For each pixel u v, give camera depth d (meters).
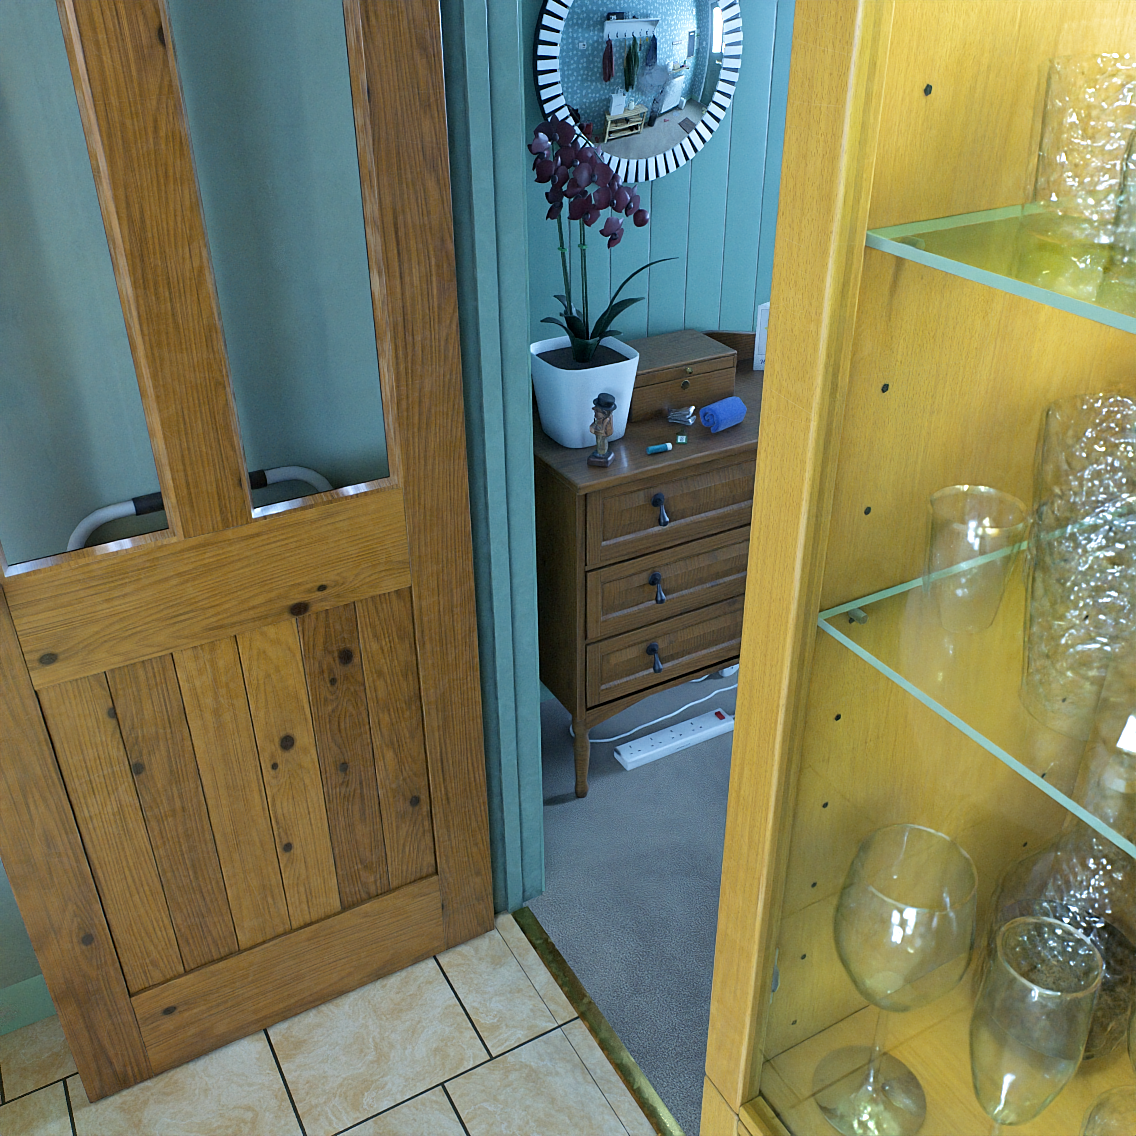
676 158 2.322
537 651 1.997
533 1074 1.940
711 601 2.443
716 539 2.361
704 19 2.210
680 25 2.190
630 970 2.126
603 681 2.394
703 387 2.374
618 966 2.135
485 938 2.194
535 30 2.072
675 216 2.404
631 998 2.072
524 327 1.682
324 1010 2.054
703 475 2.272
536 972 2.124
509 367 1.700
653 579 2.316
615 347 2.263
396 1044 1.992
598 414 2.107
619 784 2.574
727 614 2.493
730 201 2.457
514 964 2.140
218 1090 1.917
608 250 2.360
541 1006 2.059
